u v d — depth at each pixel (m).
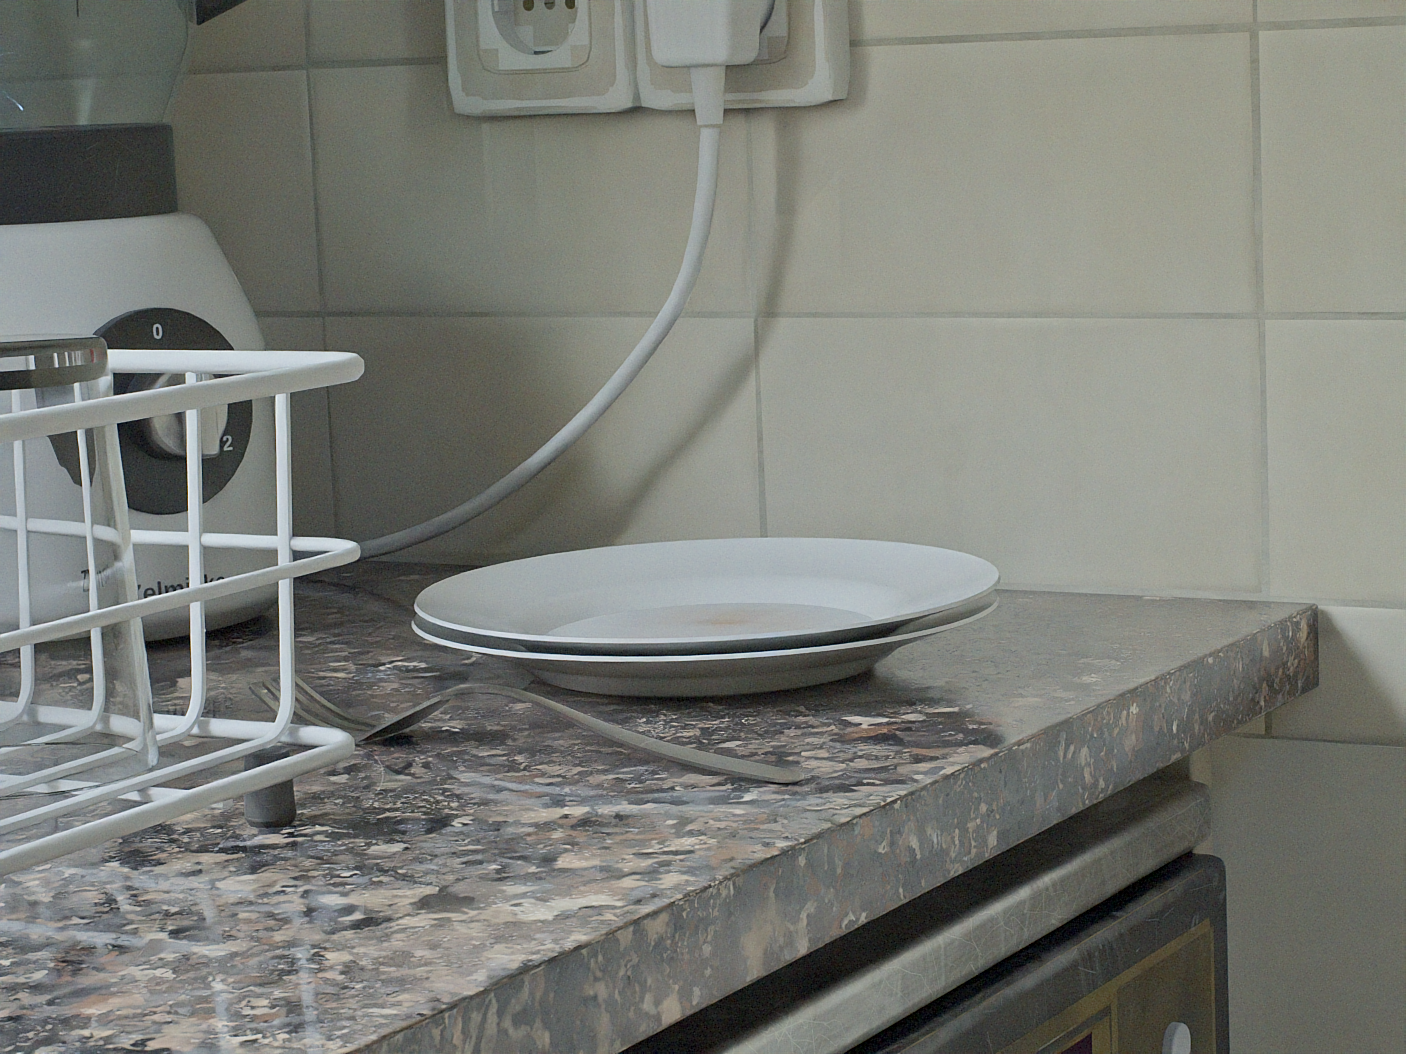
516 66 1.309
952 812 0.945
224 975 0.764
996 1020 1.032
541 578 1.172
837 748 0.982
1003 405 1.245
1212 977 1.185
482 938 0.787
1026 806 0.987
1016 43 1.222
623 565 1.190
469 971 0.759
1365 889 1.202
